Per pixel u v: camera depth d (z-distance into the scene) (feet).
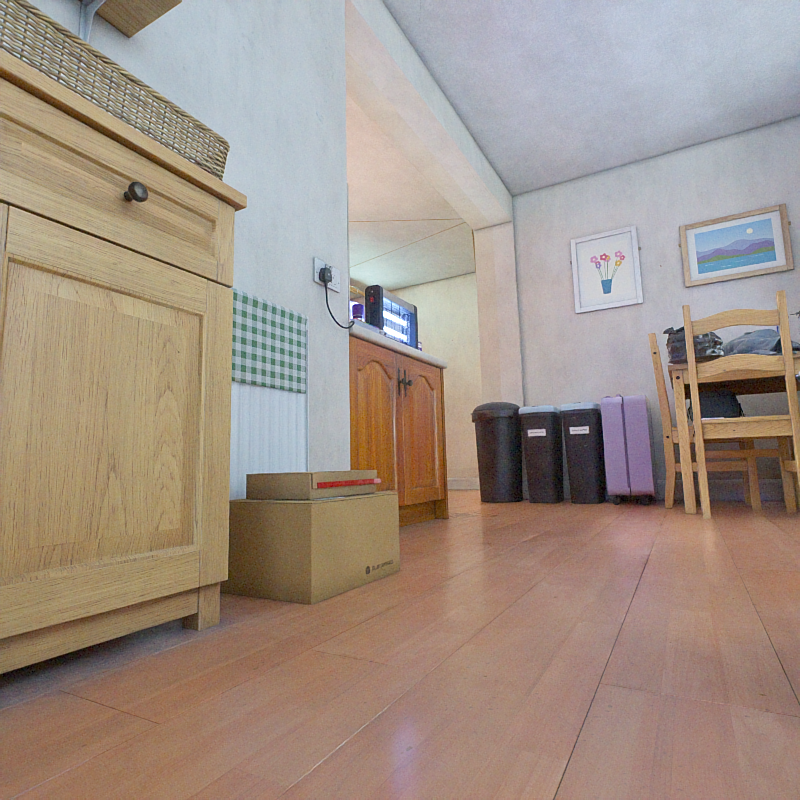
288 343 4.824
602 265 12.455
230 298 3.144
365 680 2.118
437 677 2.129
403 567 4.481
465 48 8.869
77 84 2.447
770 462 10.472
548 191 13.351
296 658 2.383
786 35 8.769
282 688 2.061
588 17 8.314
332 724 1.760
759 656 2.266
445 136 10.042
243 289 4.821
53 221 2.297
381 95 8.891
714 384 10.353
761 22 8.494
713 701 1.855
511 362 13.223
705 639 2.498
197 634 2.774
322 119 6.215
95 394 2.375
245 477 4.232
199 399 2.897
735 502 10.246
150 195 2.746
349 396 6.262
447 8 8.085
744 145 11.286
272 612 3.166
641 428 10.169
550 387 12.801
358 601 3.377
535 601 3.265
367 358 6.704
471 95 10.000
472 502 12.106
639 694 1.926
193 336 2.907
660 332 11.716
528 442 11.530
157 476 2.616
